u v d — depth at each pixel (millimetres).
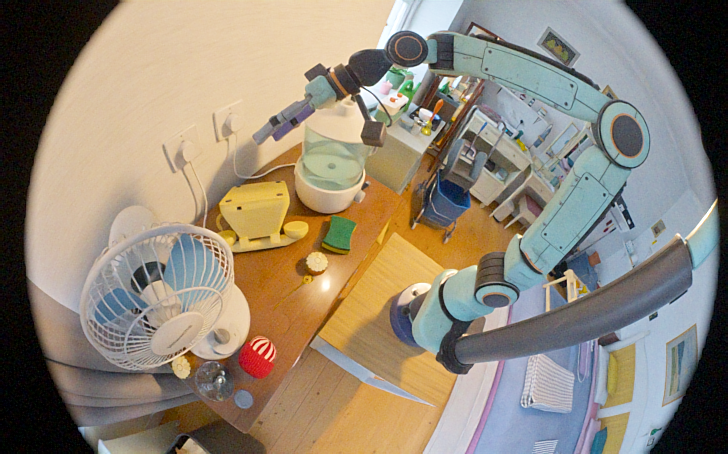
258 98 411
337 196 502
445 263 1707
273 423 811
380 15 492
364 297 541
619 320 93
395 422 999
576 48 709
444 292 387
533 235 217
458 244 1864
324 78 192
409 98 1116
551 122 1467
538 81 124
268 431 773
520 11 788
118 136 137
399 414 1033
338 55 533
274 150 621
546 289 1101
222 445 441
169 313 156
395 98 917
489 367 1022
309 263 461
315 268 460
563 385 781
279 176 586
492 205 2409
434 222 1715
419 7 988
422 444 944
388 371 461
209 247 421
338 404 983
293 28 315
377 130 210
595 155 117
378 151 1111
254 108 424
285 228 462
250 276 428
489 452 570
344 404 992
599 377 919
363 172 553
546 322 180
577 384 831
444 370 497
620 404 568
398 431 970
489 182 1997
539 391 722
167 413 551
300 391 962
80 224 107
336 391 1021
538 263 219
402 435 959
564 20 561
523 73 130
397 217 1788
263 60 332
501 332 246
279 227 440
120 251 82
